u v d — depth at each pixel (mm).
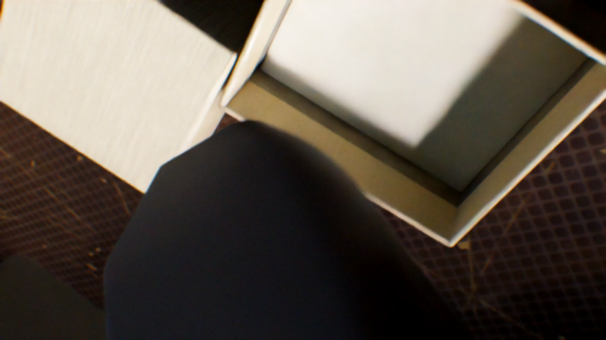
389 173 184
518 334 221
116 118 187
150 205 63
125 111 184
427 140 186
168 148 188
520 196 189
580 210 184
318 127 184
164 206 60
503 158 174
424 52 169
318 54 180
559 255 196
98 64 176
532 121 169
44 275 83
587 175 177
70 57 177
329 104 189
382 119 187
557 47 157
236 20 170
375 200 175
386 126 188
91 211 279
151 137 187
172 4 160
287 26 177
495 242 203
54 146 263
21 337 69
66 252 306
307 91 189
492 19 158
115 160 198
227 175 57
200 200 55
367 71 178
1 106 262
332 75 183
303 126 181
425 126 184
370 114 187
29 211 298
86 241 294
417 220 176
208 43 160
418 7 162
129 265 51
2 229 317
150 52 167
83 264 306
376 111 186
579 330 209
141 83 175
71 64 179
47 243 308
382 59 175
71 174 269
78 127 194
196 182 61
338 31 173
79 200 278
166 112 179
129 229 60
